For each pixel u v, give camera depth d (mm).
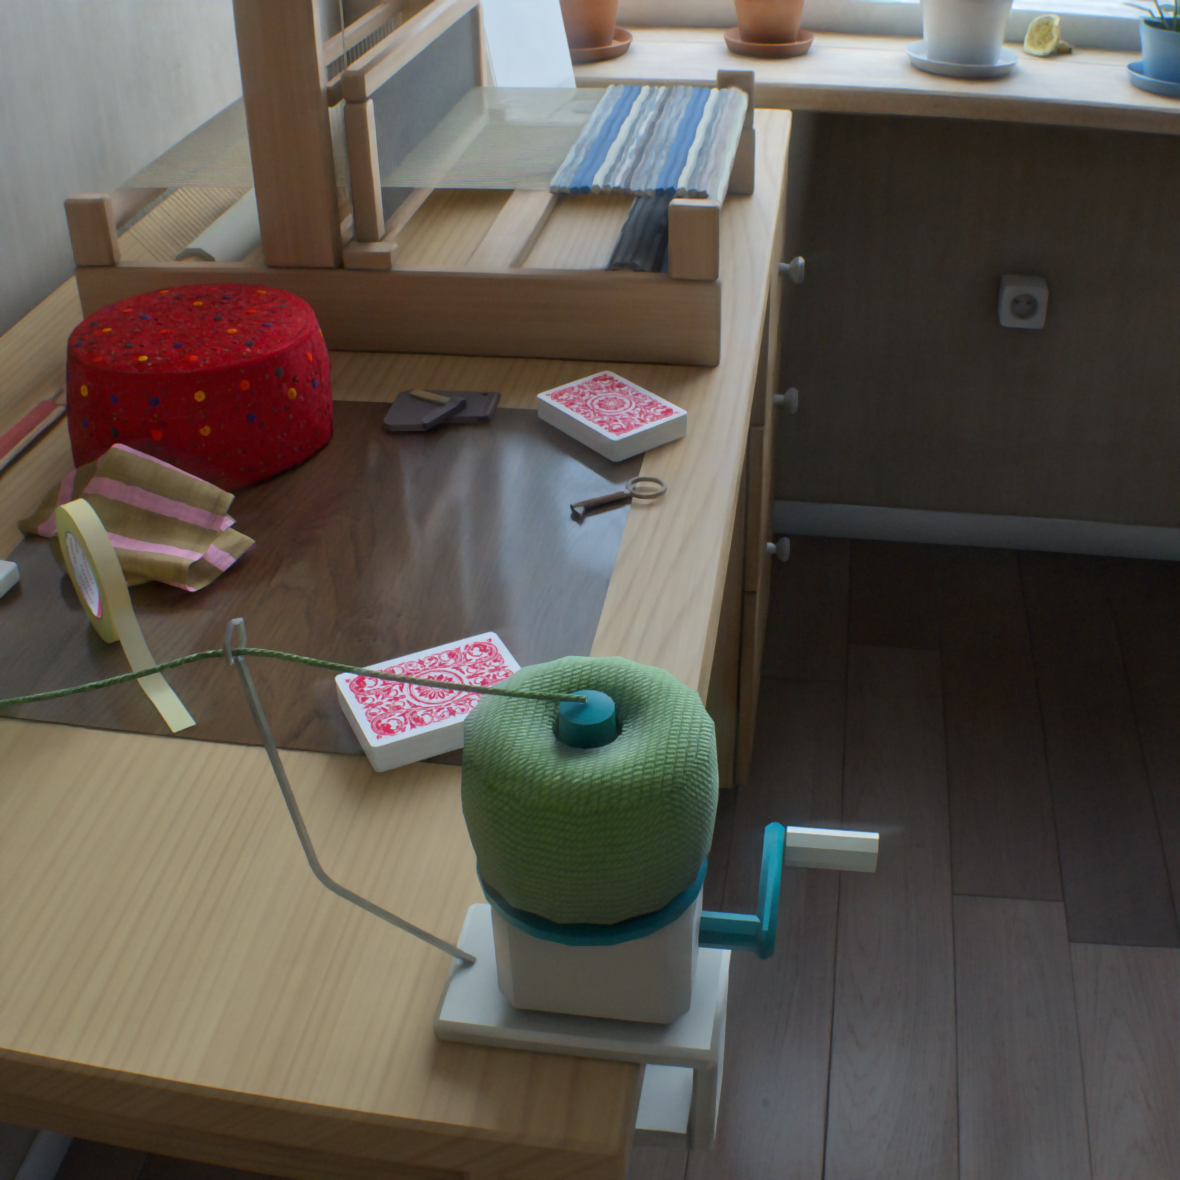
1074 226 1925
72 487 905
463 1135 523
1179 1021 1441
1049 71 1747
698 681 750
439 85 1225
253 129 1009
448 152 1150
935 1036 1446
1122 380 2039
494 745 487
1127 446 2096
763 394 1414
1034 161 1884
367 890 628
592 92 1303
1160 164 1854
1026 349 2039
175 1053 552
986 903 1601
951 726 1866
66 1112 626
